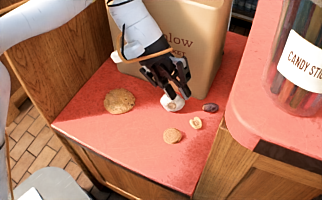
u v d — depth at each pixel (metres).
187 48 0.537
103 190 1.079
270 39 0.344
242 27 1.991
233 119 0.260
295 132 0.231
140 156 0.542
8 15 0.283
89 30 0.634
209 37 0.483
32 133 1.291
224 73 0.718
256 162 0.307
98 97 0.662
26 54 0.452
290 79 0.216
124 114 0.622
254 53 0.319
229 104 0.269
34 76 0.497
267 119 0.245
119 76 0.716
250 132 0.240
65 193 0.776
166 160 0.534
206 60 0.534
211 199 0.498
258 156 0.294
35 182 0.796
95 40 0.678
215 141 0.313
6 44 0.302
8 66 1.159
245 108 0.255
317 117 0.243
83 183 1.100
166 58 0.473
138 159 0.537
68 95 0.646
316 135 0.227
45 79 0.536
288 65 0.210
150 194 0.731
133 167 0.523
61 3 0.321
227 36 0.849
